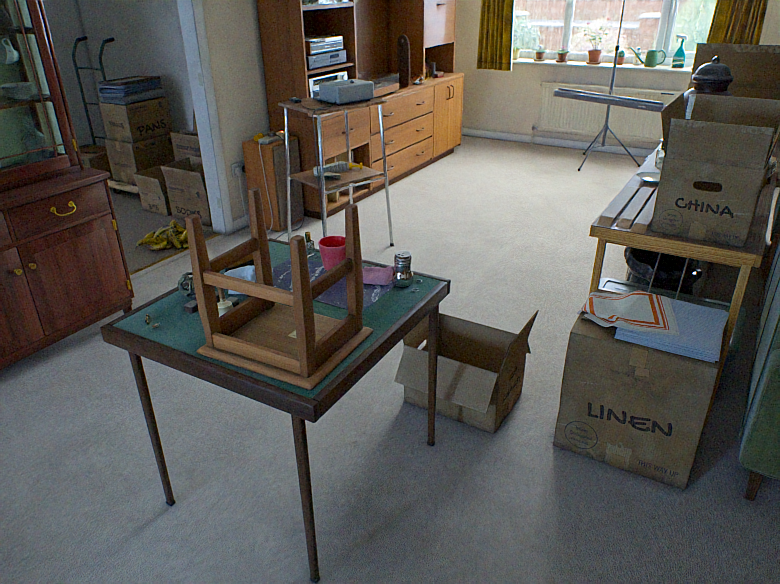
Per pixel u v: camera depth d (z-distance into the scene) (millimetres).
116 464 2246
